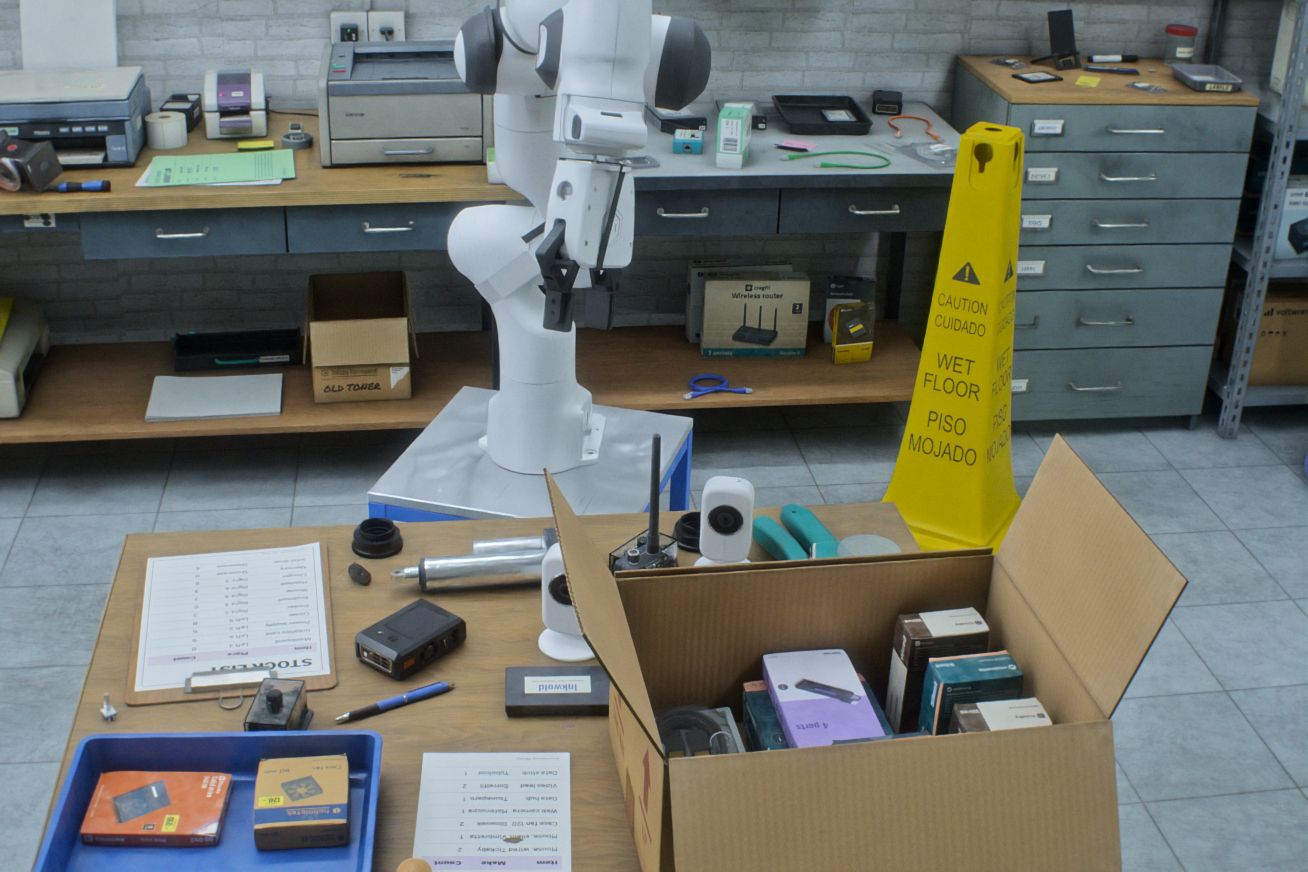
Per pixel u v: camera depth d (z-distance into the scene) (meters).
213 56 3.713
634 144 1.535
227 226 3.264
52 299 3.925
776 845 1.326
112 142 3.312
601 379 3.777
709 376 3.786
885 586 1.640
